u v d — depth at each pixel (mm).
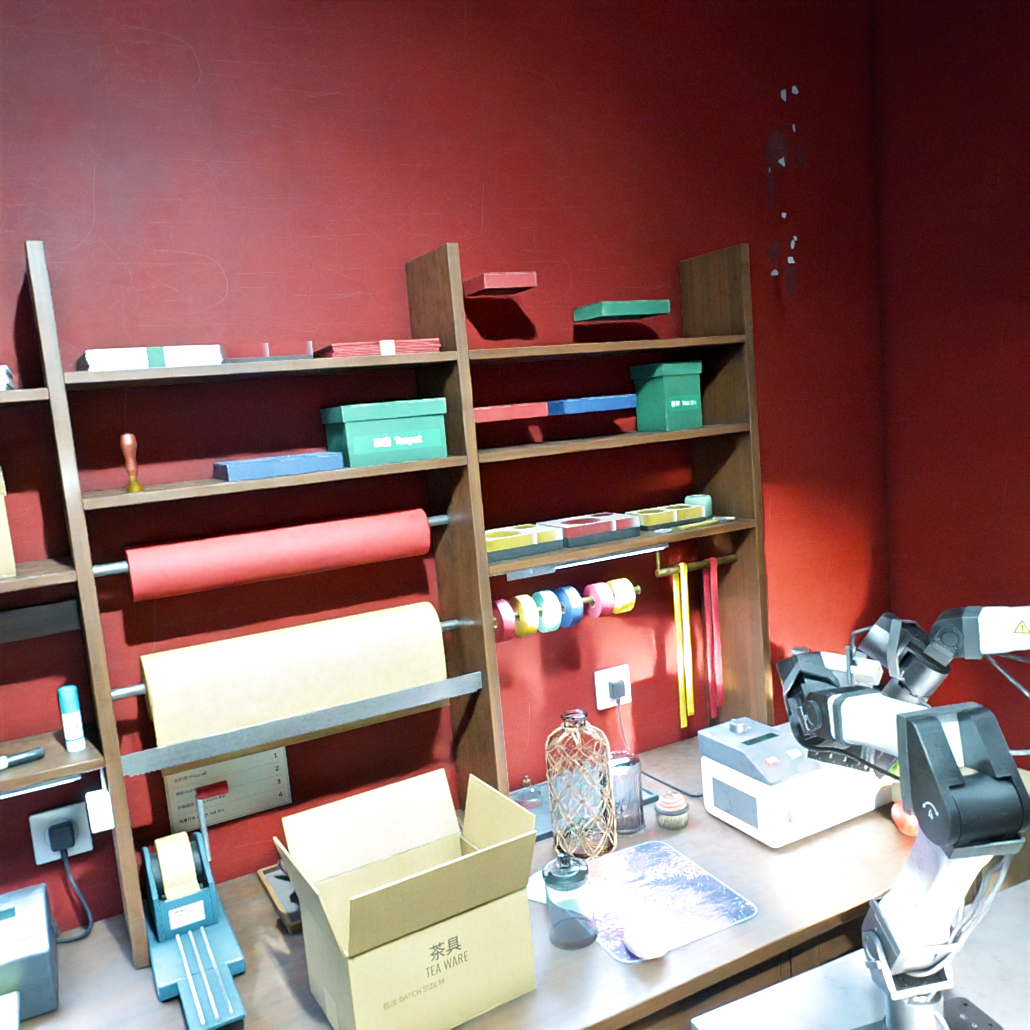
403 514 1635
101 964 1418
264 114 1583
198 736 1463
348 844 1334
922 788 932
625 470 1988
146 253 1511
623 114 1921
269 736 1489
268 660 1515
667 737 2095
